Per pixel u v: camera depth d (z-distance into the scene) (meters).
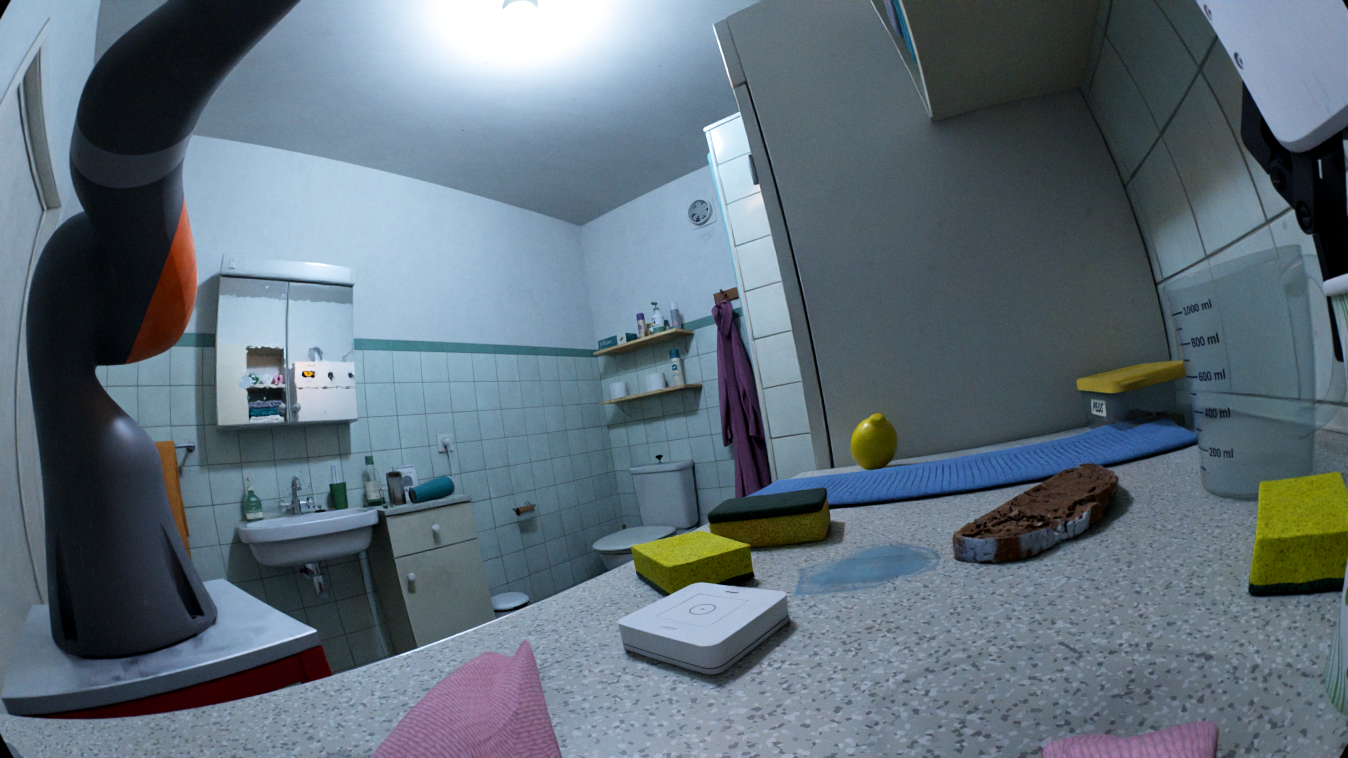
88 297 0.184
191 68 0.152
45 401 0.134
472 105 1.750
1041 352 0.541
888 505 0.407
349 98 1.426
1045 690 0.098
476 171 2.285
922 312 0.641
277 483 1.408
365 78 1.357
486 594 1.786
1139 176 0.388
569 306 3.046
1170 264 0.372
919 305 0.644
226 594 0.363
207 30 0.141
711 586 0.250
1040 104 0.506
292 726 0.115
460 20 1.251
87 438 0.175
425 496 1.706
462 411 2.248
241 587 1.158
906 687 0.132
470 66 1.506
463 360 2.305
